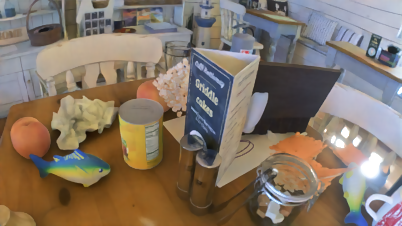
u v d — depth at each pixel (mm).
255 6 2579
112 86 641
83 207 311
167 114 551
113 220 303
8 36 1530
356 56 1474
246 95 338
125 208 325
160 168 405
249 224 321
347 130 1943
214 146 325
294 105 451
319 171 367
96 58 735
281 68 373
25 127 335
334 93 598
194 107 358
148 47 783
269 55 2406
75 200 318
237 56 335
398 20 1843
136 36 759
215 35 2846
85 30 1707
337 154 469
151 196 351
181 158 311
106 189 349
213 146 327
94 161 332
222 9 2304
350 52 1516
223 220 306
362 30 2246
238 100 306
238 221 326
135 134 354
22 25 1590
